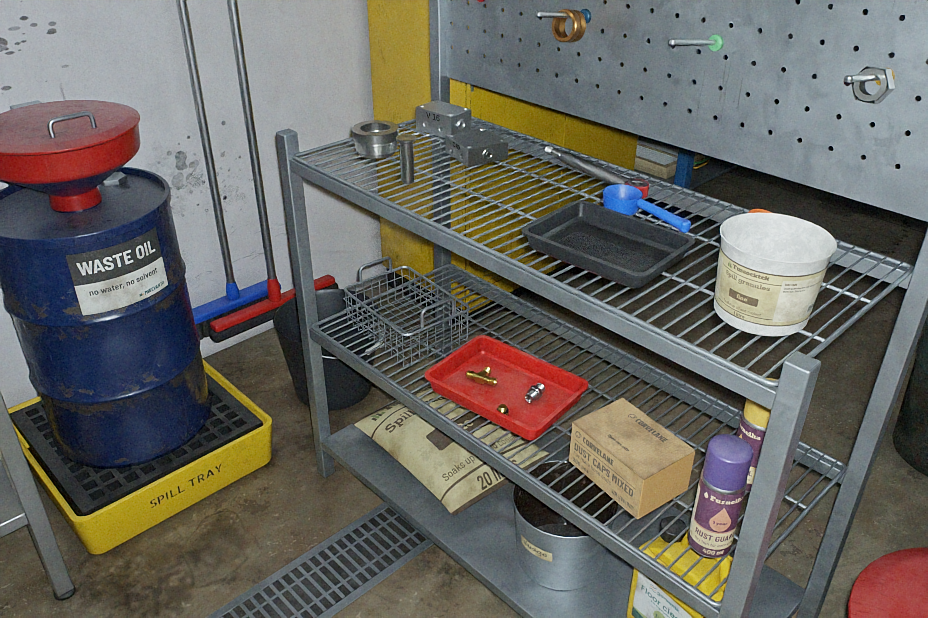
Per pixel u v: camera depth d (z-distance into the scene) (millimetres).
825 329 2625
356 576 1766
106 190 1782
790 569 1789
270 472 2044
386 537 1860
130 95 2011
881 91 1093
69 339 1680
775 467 985
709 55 1315
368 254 2794
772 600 1568
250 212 2390
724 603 1137
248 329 2370
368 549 1829
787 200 3503
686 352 1027
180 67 2073
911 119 1128
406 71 2341
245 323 2353
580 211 1317
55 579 1677
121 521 1807
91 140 1542
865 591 1164
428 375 1563
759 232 1094
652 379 1660
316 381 1874
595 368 2435
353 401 2263
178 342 1839
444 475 1769
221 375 2180
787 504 1958
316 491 1988
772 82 1255
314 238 2598
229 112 2218
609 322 1107
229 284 2356
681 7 1320
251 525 1892
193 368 1919
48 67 1856
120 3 1912
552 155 1563
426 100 2323
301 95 2359
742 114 1311
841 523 1435
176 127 2128
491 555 1660
